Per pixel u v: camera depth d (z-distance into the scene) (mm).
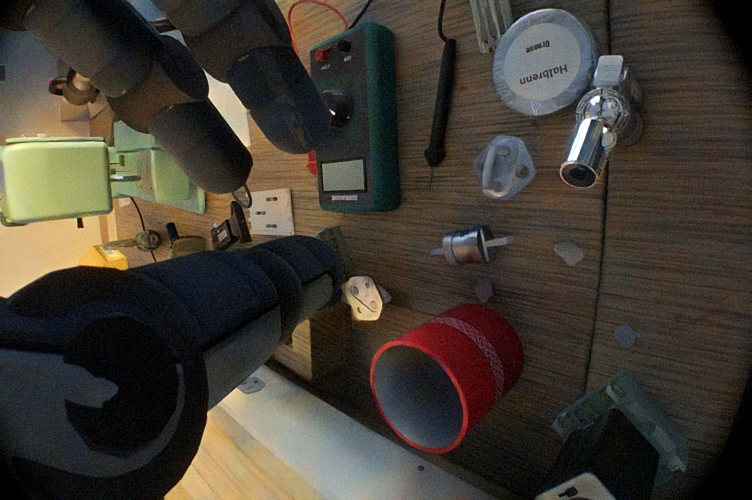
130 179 560
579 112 163
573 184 151
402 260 354
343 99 318
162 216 814
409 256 347
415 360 306
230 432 380
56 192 456
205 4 59
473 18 271
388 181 324
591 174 141
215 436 386
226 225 560
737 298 183
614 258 230
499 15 248
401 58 321
